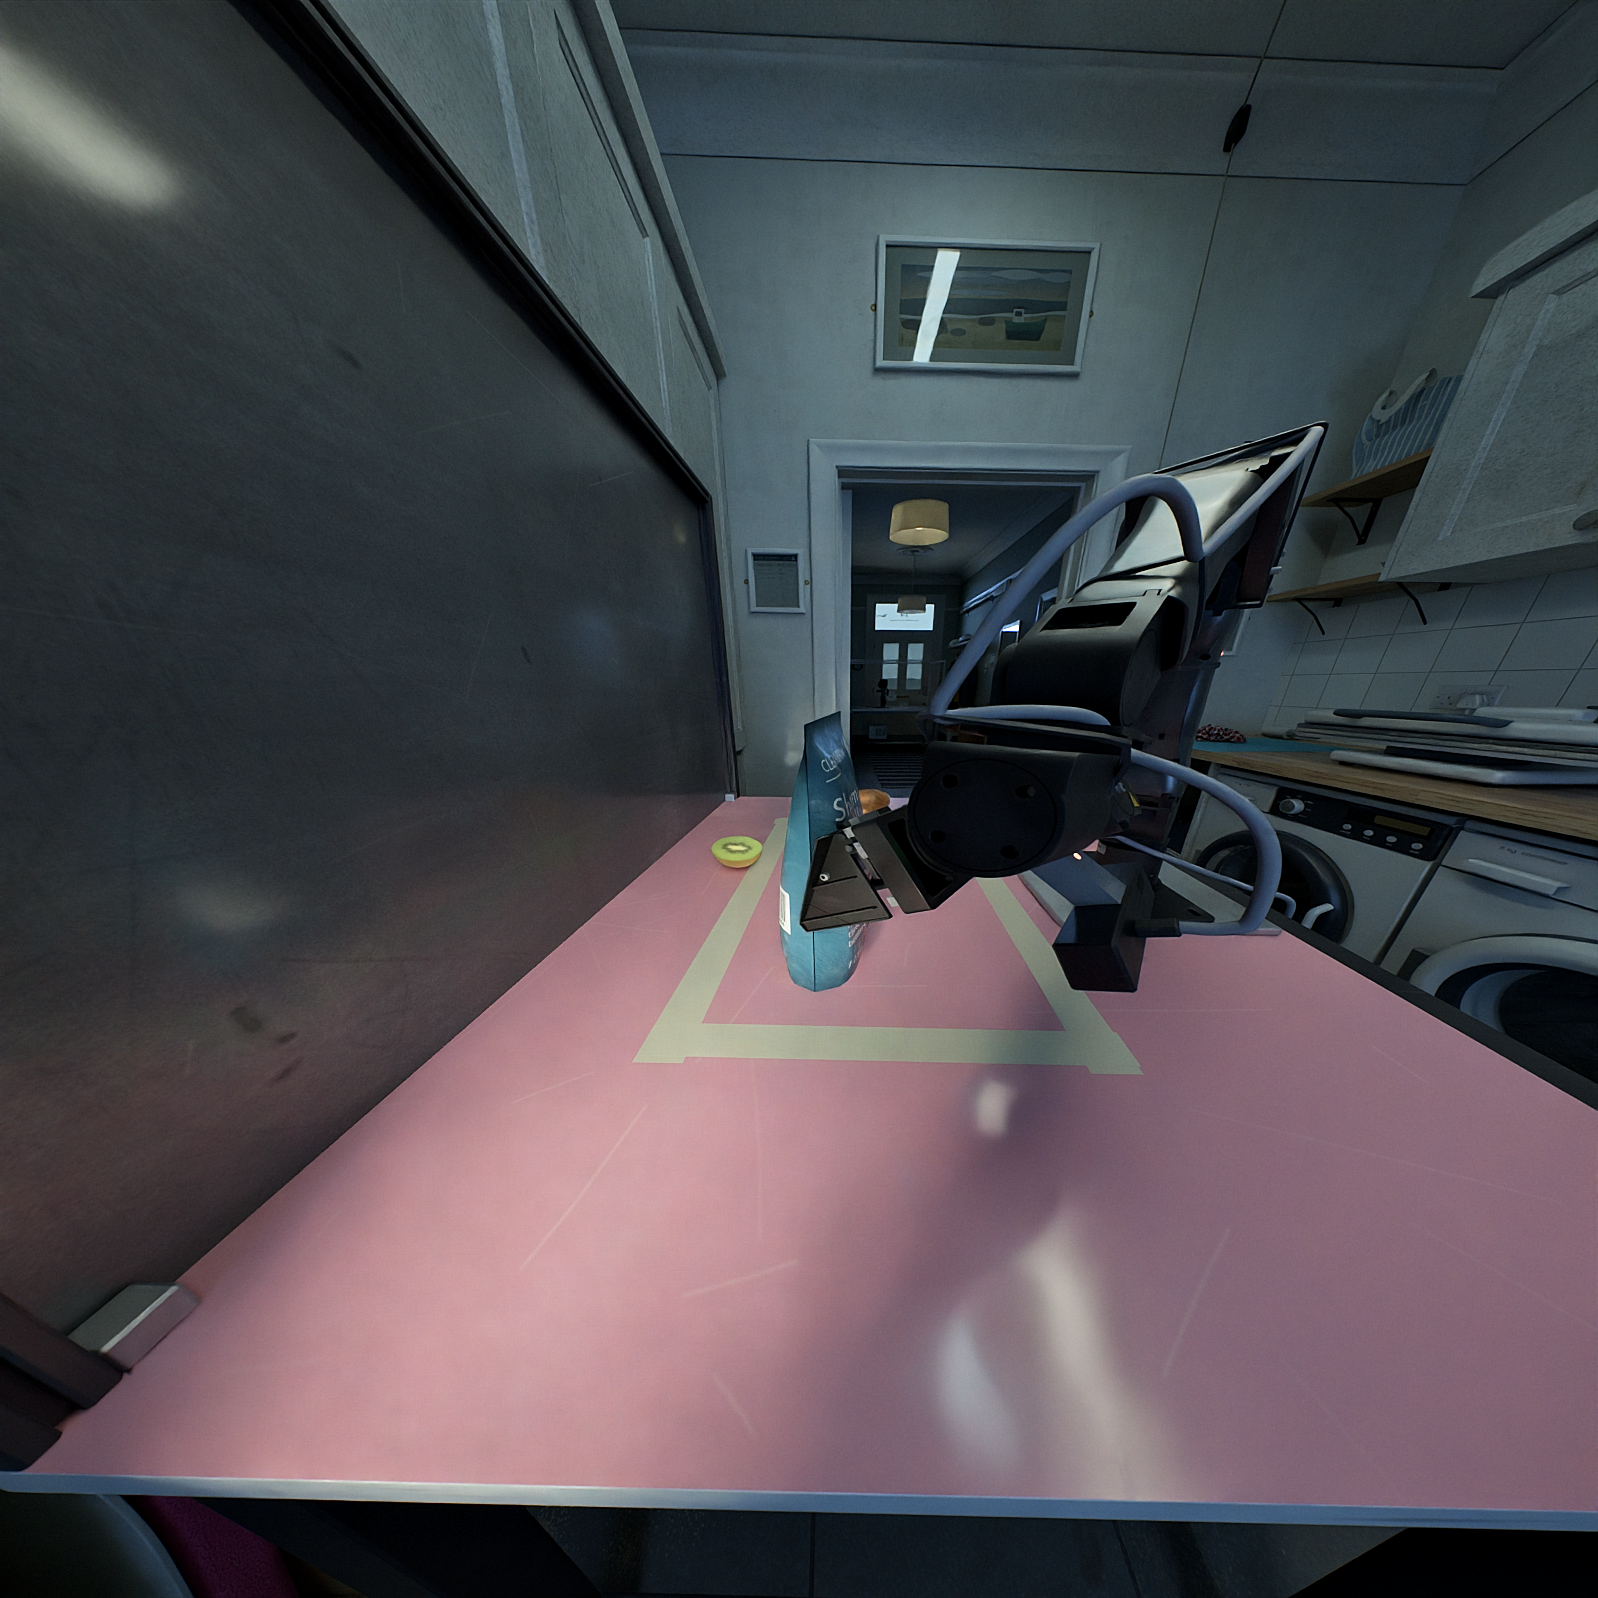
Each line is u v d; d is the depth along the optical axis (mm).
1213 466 293
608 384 442
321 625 224
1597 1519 133
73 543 153
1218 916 450
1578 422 928
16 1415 133
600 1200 207
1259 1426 145
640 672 552
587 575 442
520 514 353
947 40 1119
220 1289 176
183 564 178
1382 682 1532
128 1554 293
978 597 5813
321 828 225
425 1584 231
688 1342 163
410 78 411
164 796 174
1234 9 1066
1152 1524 531
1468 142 1277
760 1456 139
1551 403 963
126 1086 166
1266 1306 173
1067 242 1342
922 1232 196
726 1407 148
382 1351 160
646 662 567
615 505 490
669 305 1030
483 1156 226
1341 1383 154
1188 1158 227
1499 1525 137
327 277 224
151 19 168
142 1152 170
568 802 418
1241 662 1857
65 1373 142
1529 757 873
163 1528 299
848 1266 184
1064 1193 211
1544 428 973
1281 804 1241
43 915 148
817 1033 307
